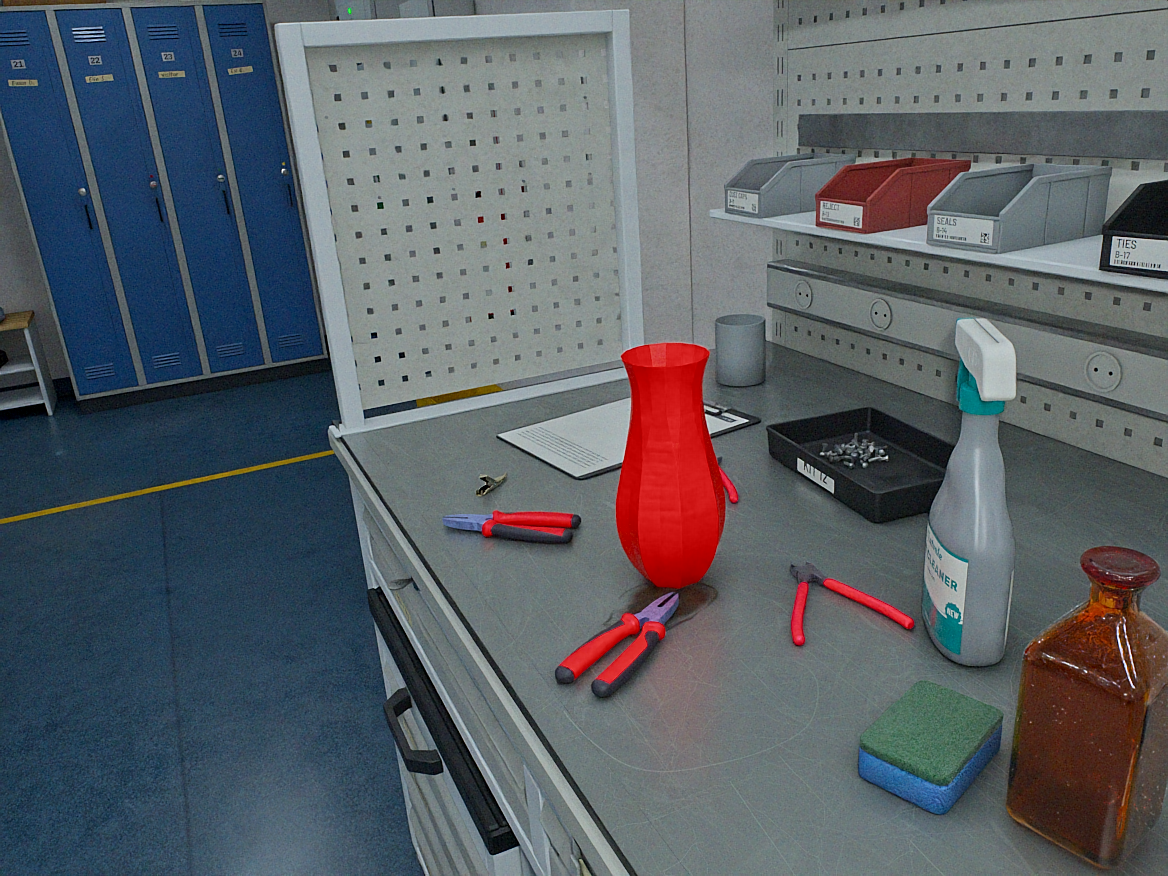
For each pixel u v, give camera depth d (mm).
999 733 660
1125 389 1051
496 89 1394
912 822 613
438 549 1030
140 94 4276
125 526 3254
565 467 1220
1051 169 1105
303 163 1284
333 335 1372
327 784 1943
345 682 2283
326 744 2066
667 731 716
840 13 1401
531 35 1363
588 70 1444
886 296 1370
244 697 2253
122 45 4135
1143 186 885
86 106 4147
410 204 1392
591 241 1533
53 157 4153
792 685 759
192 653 2454
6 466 3920
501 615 892
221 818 1871
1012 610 839
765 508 1071
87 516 3360
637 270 1550
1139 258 858
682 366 822
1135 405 1044
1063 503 1031
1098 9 1036
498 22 1337
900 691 742
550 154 1459
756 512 1063
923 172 1188
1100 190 1043
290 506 3318
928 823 611
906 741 639
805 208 1398
